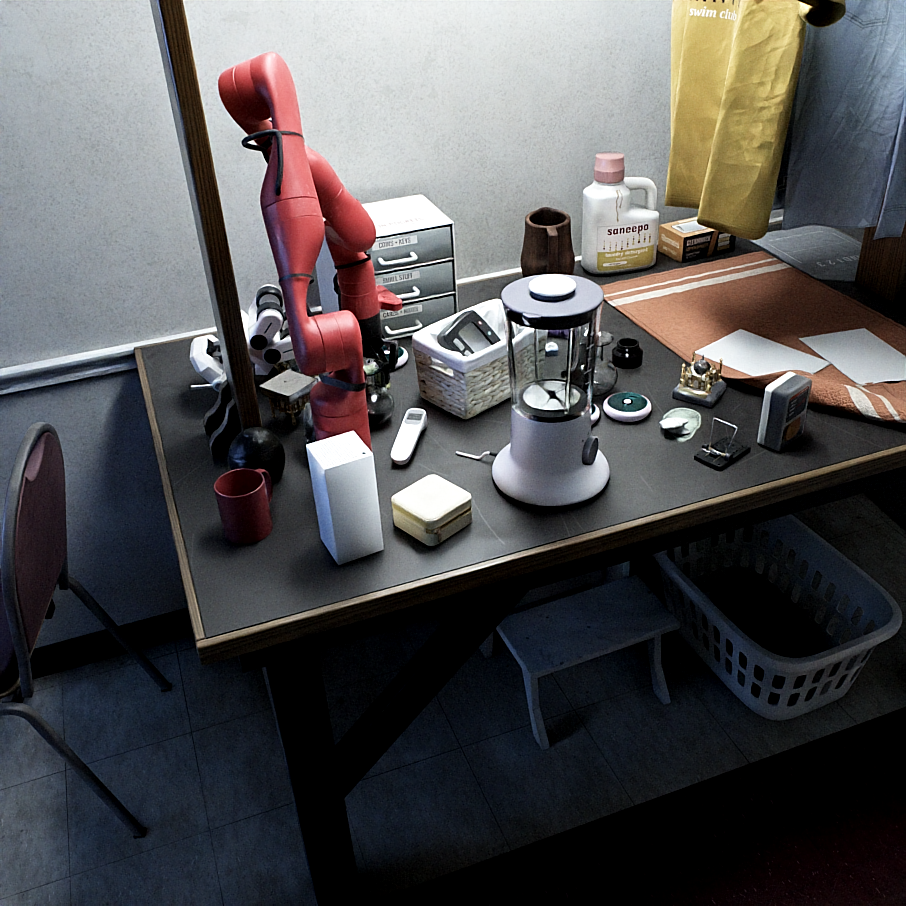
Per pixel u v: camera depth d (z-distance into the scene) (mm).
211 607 1447
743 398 1875
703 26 1779
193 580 1502
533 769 2272
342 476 1432
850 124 1862
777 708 2318
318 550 1548
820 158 1915
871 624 2612
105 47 1898
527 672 2208
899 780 2195
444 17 2093
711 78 1818
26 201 1992
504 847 2104
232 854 2124
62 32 1860
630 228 2339
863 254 2236
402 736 2375
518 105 2253
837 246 2476
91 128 1964
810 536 2528
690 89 1845
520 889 2020
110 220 2068
